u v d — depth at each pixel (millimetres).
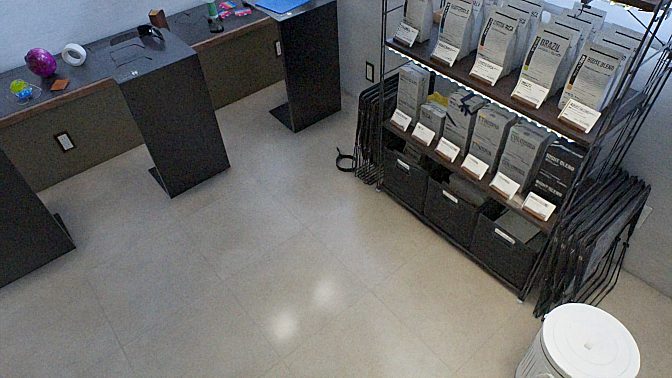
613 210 1449
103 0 2532
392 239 2076
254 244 2091
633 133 1600
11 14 2295
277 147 2577
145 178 2441
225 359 1709
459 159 1782
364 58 2618
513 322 1764
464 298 1847
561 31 1262
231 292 1915
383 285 1907
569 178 1445
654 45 1345
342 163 2457
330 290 1901
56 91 2247
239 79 2846
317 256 2027
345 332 1765
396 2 2199
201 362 1705
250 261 2024
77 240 2154
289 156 2517
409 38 1648
